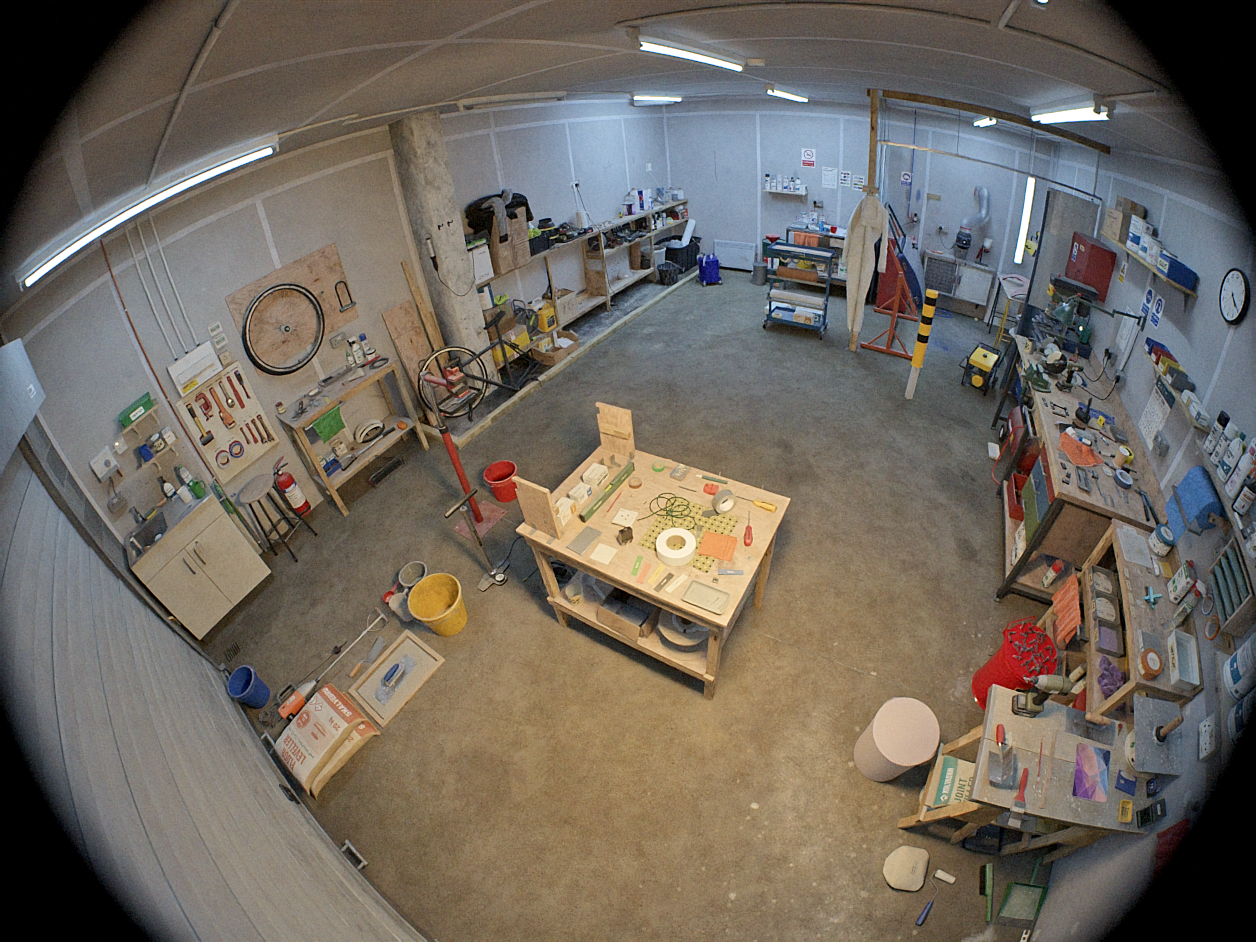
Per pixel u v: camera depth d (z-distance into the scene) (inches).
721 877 58.95
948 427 141.49
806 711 80.39
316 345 121.96
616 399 170.57
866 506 119.14
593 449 149.21
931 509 115.11
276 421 121.17
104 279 62.58
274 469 124.26
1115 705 41.80
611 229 231.13
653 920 54.23
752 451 141.30
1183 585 41.21
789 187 230.70
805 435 144.93
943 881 49.13
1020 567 82.62
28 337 46.36
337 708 78.11
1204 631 32.26
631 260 256.75
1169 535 49.66
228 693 81.51
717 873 59.59
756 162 231.14
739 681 87.40
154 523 88.37
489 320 169.49
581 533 79.23
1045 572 86.02
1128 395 78.24
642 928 53.24
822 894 53.51
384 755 78.36
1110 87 27.24
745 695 84.92
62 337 56.02
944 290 209.93
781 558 109.75
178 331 85.63
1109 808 30.35
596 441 152.28
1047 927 31.29
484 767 77.19
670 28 54.22
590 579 96.02
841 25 44.81
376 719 83.95
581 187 204.96
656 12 44.58
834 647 89.96
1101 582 63.13
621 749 79.11
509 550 119.38
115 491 73.83
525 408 172.10
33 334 47.60
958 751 67.04
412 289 147.74
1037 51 28.96
